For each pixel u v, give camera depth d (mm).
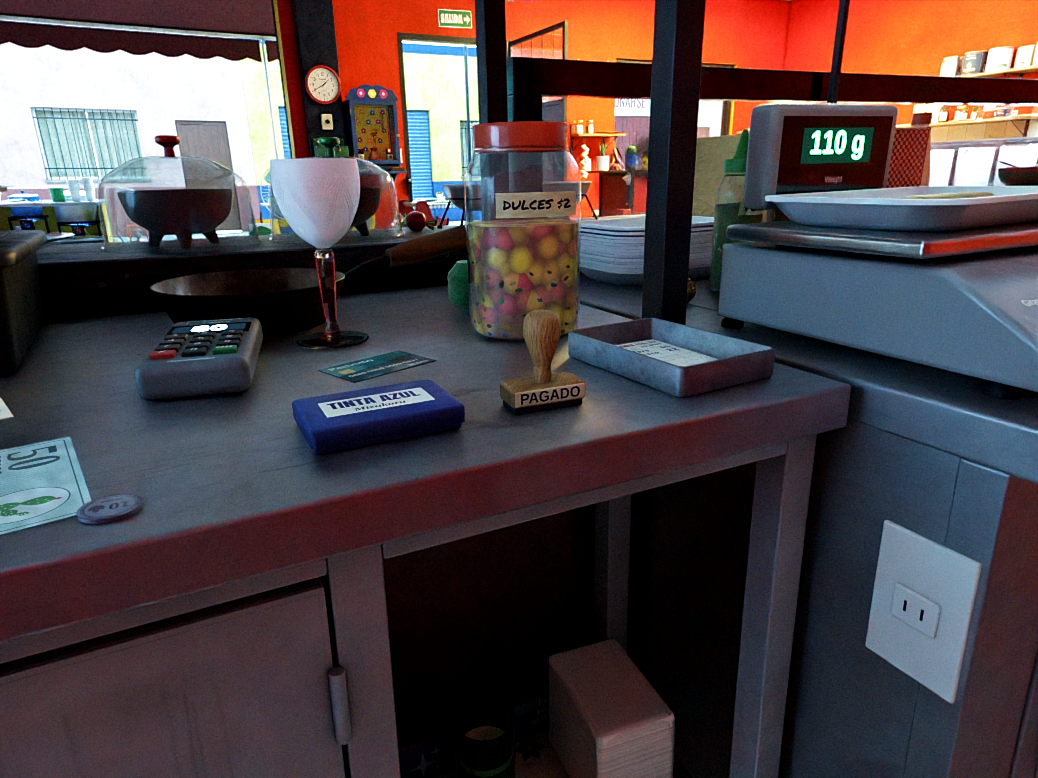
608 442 424
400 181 5890
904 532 511
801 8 7099
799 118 673
